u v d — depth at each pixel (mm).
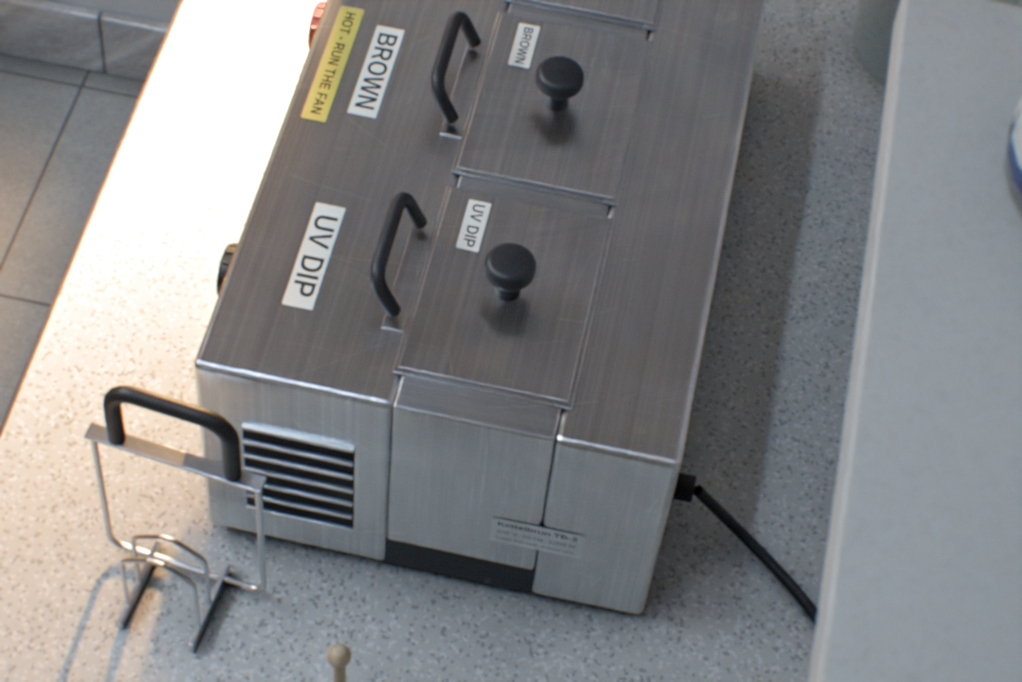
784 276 1324
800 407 1264
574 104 1169
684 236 1123
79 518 1184
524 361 1063
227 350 1058
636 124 1169
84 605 1151
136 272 1290
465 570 1162
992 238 669
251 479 1066
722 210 1136
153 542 1178
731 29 1218
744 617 1176
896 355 638
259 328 1068
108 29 2498
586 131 1158
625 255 1113
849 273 1329
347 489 1113
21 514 1182
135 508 1190
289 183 1126
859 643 578
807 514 1220
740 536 1192
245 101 1379
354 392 1049
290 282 1086
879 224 670
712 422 1253
